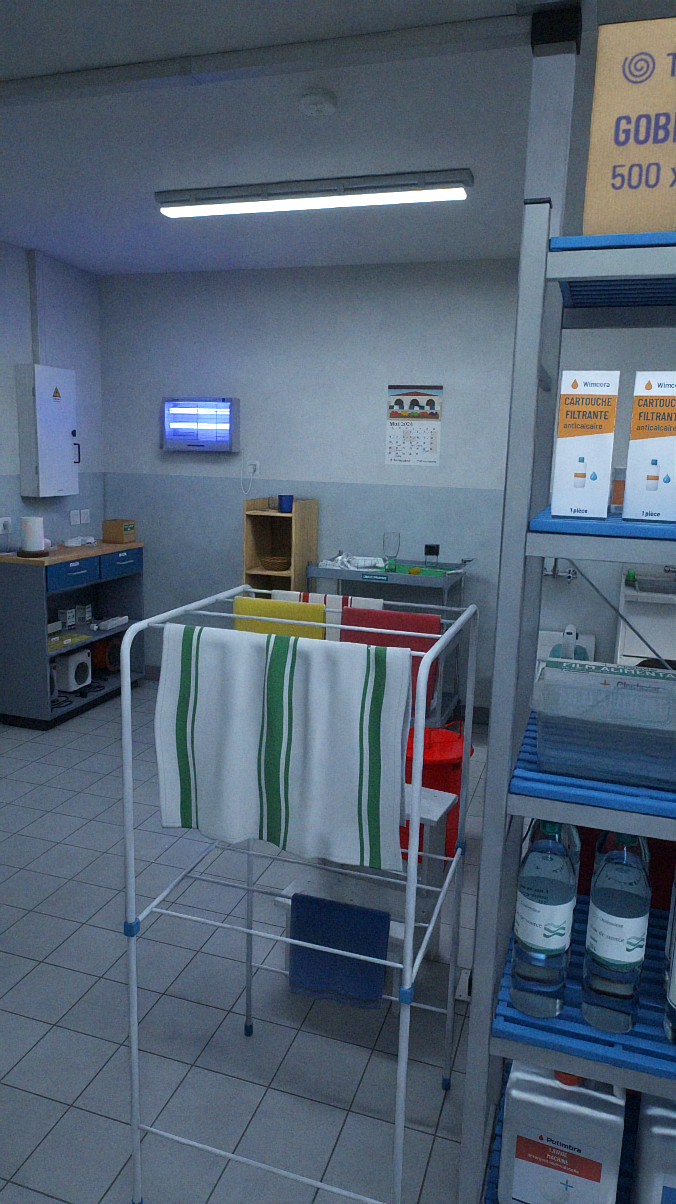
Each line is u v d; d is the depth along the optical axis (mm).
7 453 4102
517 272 3977
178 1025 2062
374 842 1326
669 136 992
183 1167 1658
